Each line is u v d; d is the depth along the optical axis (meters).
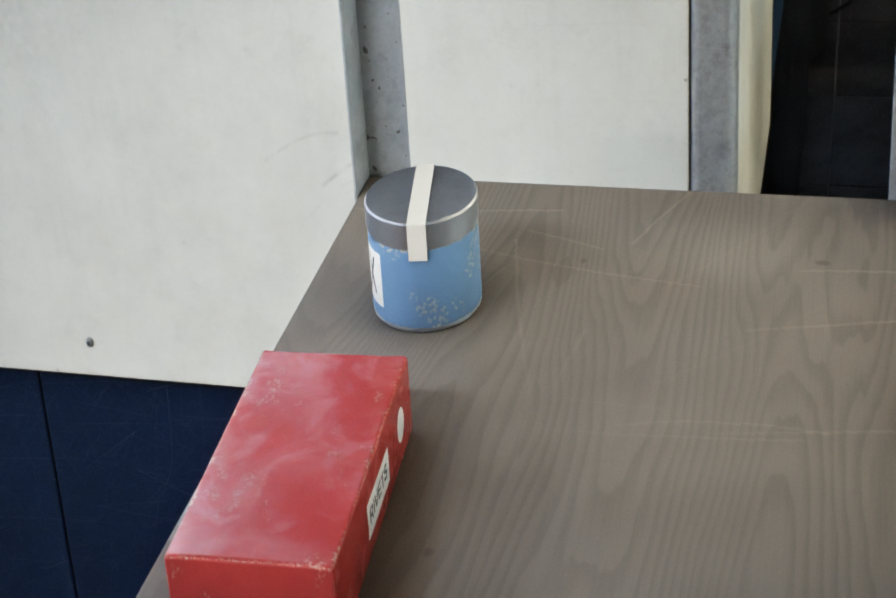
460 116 1.568
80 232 1.733
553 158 1.559
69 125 1.686
